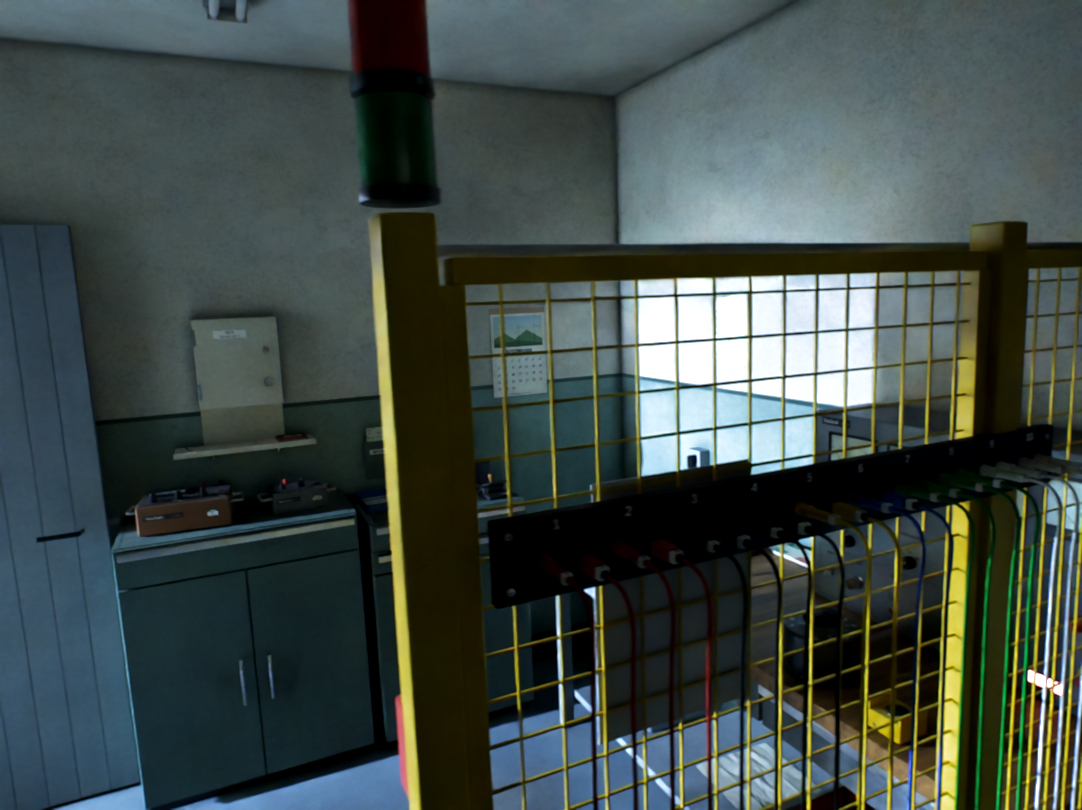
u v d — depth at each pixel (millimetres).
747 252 844
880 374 2182
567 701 2960
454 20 2393
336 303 2957
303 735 2695
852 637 1663
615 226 3468
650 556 751
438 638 665
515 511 2916
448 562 661
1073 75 1632
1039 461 981
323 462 3006
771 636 1902
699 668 842
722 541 747
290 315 2886
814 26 2285
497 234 3219
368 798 2597
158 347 2701
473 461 674
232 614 2539
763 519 812
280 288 2859
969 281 963
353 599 2718
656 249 790
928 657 1765
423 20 600
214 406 2730
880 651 1802
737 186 2681
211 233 2734
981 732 867
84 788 2639
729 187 2721
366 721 2794
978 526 1007
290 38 2497
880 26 2070
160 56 2600
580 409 3499
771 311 2580
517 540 683
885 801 1485
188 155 2672
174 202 2670
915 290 2047
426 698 667
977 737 1046
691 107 2882
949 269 923
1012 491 1011
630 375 3500
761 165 2557
